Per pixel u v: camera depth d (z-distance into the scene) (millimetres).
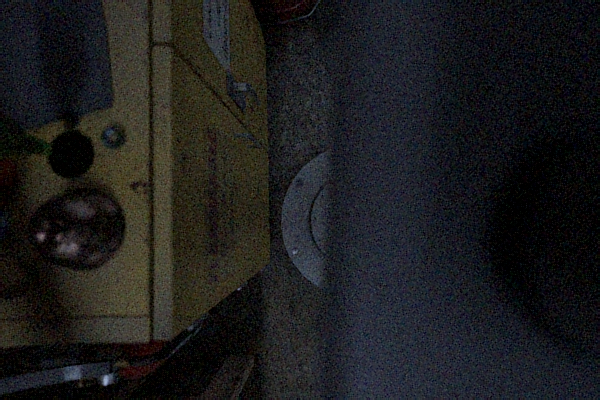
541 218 95
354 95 125
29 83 527
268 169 1396
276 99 1452
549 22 120
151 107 536
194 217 607
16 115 526
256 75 1203
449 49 122
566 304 87
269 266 1427
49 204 470
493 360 117
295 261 1375
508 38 121
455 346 118
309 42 1455
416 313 119
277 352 1411
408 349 119
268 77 1458
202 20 675
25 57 529
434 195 120
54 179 528
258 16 1429
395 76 122
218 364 1422
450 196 120
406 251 120
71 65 525
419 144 121
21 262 507
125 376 713
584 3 120
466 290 118
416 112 122
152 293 525
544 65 120
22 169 531
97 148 526
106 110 528
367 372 119
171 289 518
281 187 1437
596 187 79
